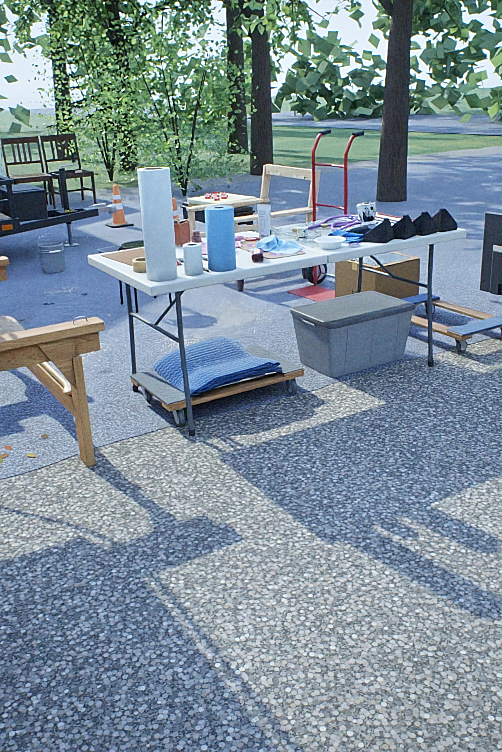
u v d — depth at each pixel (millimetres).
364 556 2520
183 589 2392
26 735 1875
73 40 12101
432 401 3688
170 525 2742
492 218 5048
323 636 2166
